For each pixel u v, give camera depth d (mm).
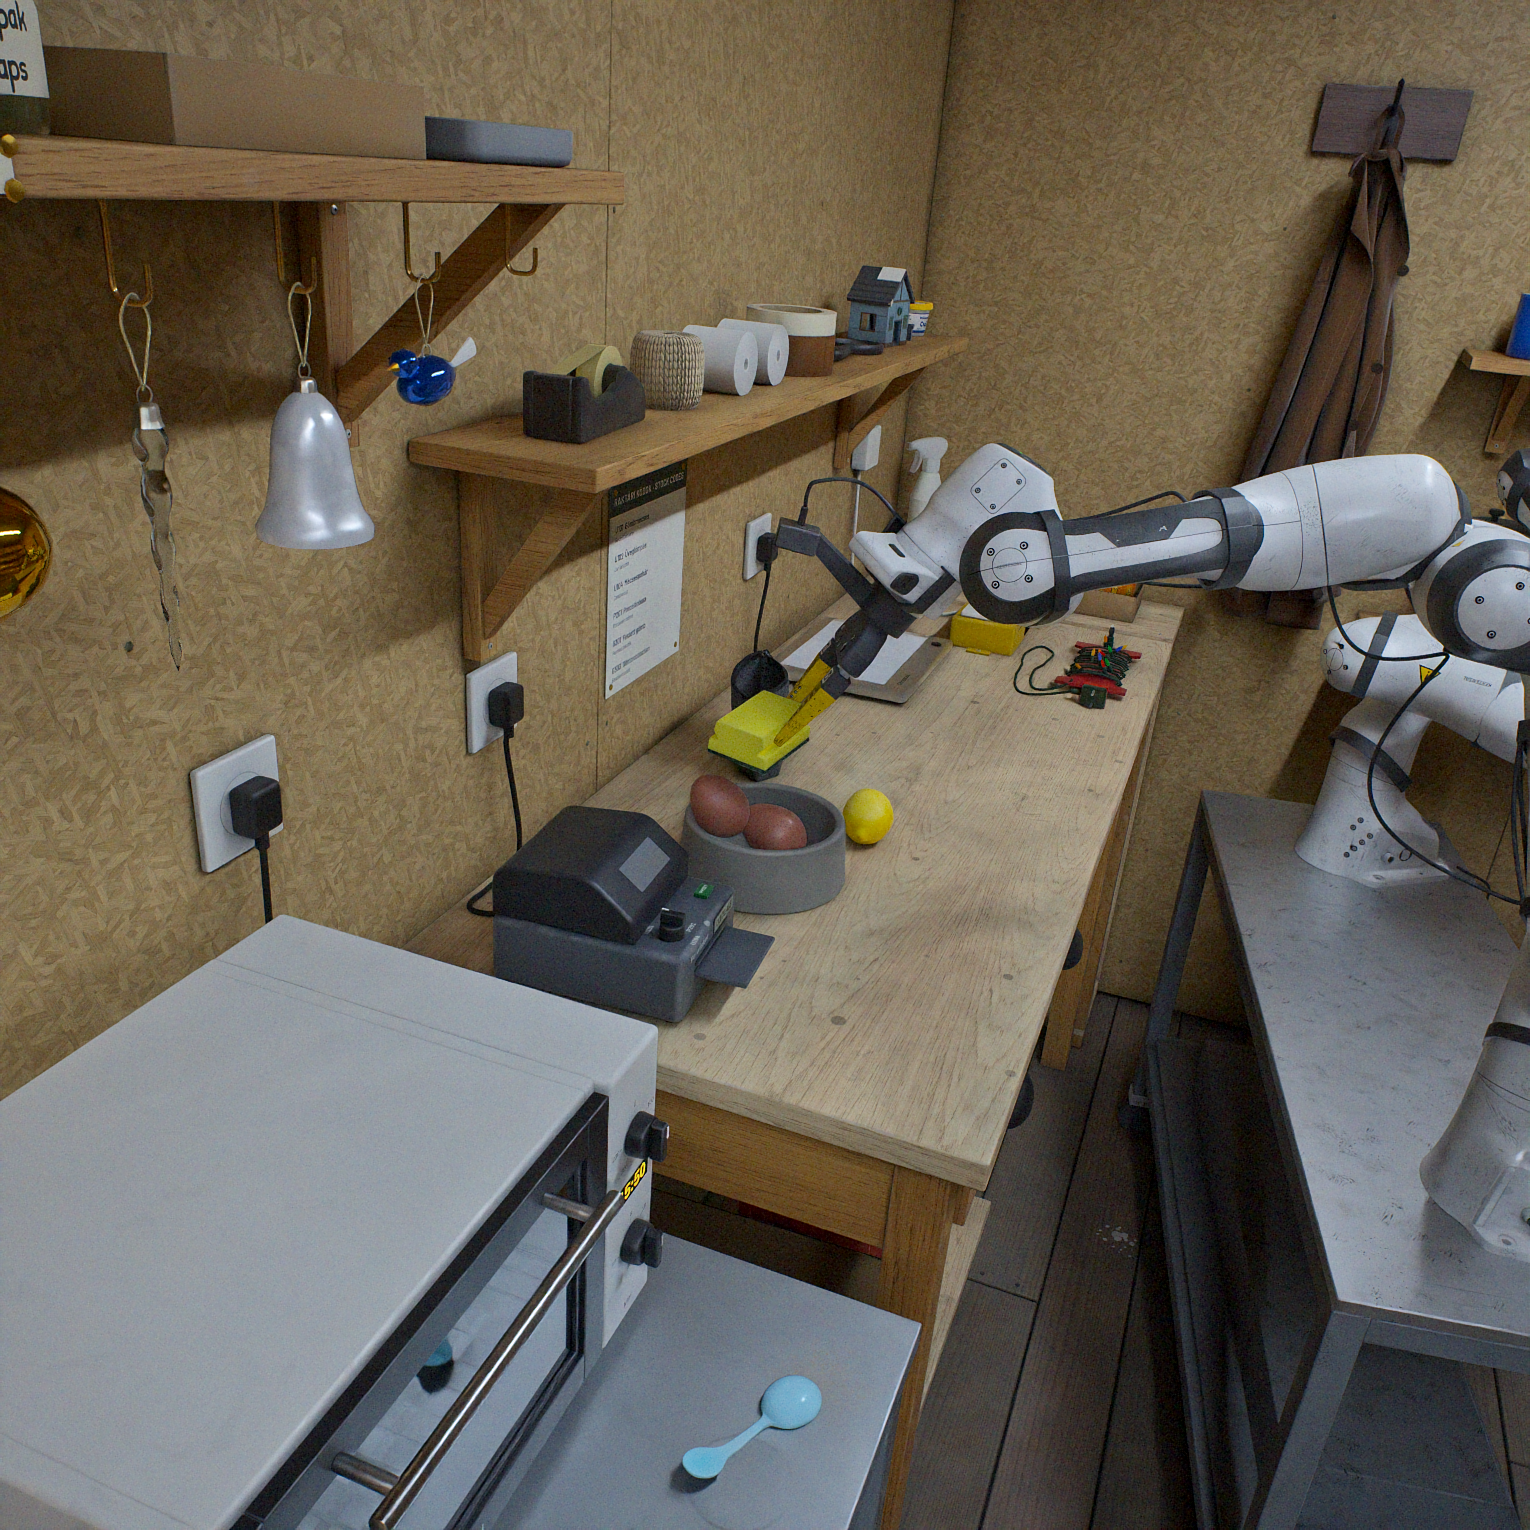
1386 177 2100
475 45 1088
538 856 1197
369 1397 643
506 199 759
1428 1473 1498
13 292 747
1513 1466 1892
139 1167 762
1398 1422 1559
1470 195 2139
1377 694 1838
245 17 859
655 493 1594
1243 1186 1915
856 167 2018
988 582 1175
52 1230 715
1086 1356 2016
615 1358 980
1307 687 2521
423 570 1181
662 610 1690
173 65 549
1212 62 2200
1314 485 1148
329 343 969
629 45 1316
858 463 2313
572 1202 786
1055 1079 2639
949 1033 1214
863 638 1302
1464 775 2476
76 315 789
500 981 959
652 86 1377
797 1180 1173
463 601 1246
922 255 2463
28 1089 816
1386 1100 1481
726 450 1780
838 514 2322
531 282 1244
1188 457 2445
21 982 859
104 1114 801
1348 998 1668
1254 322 2322
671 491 1637
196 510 912
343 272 967
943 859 1525
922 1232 1132
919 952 1338
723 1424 935
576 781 1568
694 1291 1044
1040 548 1161
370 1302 686
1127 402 2448
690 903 1246
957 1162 1066
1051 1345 2030
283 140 611
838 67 1858
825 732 1845
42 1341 650
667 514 1640
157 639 905
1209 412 2403
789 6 1657
